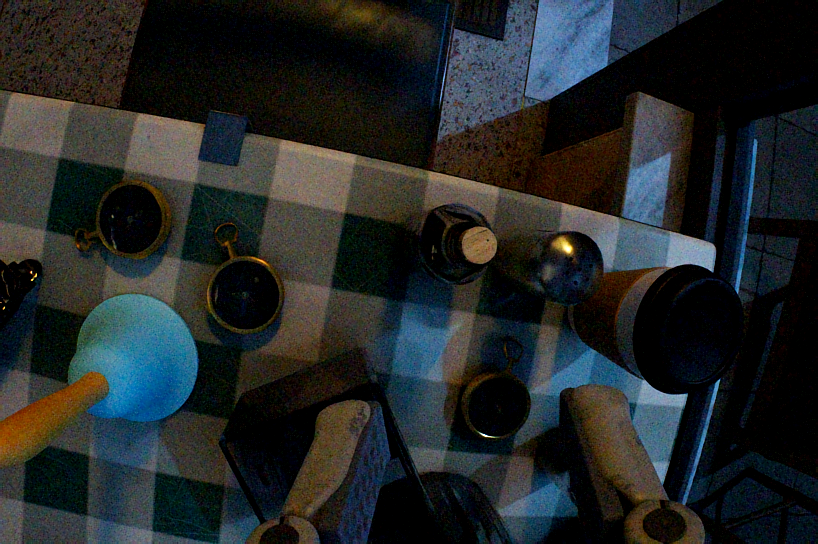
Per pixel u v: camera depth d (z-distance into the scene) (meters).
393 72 0.594
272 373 0.293
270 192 0.289
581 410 0.091
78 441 0.271
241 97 0.563
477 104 1.089
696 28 0.626
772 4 0.487
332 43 0.580
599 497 0.071
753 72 0.512
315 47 0.576
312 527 0.072
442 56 0.607
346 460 0.087
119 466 0.276
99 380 0.210
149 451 0.280
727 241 0.562
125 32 0.945
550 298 0.248
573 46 1.125
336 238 0.297
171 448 0.282
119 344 0.230
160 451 0.281
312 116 0.579
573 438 0.089
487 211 0.313
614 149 0.768
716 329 0.227
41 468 0.266
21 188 0.260
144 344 0.245
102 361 0.218
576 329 0.306
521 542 0.326
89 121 0.267
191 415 0.284
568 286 0.241
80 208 0.268
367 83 0.589
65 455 0.269
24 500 0.264
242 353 0.289
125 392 0.221
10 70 0.898
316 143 0.581
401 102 0.597
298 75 0.574
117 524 0.276
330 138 0.584
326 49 0.579
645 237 0.335
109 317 0.260
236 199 0.286
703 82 0.603
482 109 1.091
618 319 0.250
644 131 0.603
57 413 0.164
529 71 1.106
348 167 0.297
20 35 0.899
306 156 0.292
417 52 0.598
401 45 0.595
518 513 0.325
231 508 0.290
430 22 0.600
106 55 0.939
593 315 0.277
